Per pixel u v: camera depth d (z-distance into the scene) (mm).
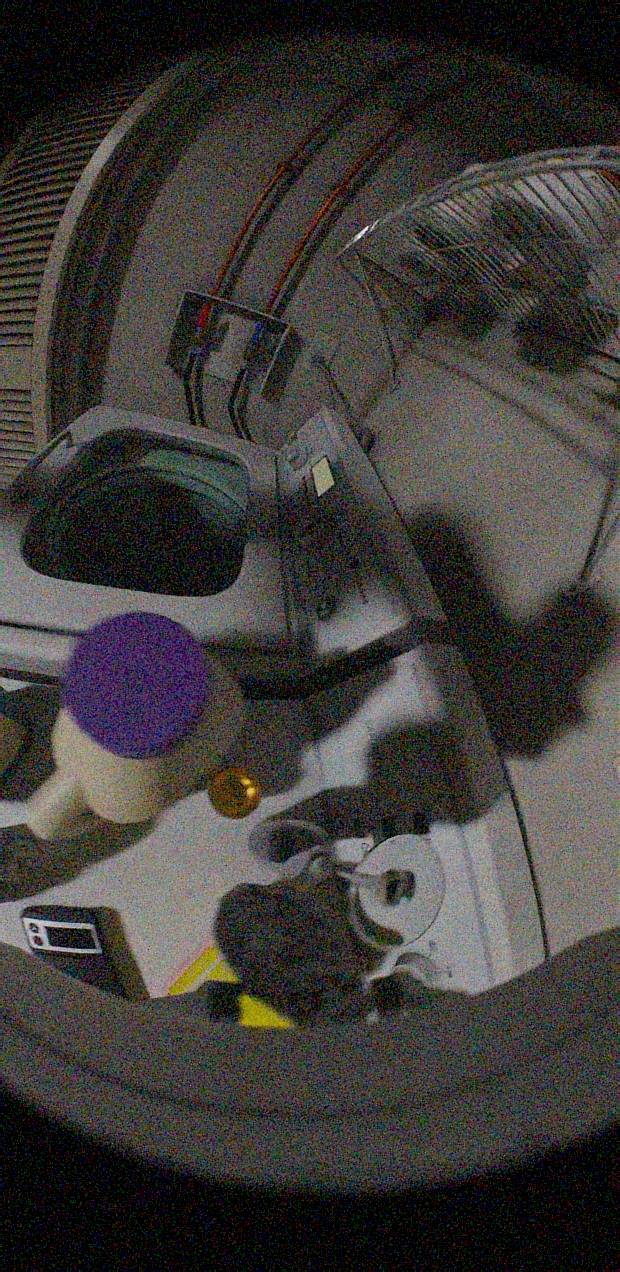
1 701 133
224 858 215
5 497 254
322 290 461
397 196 236
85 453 388
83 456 384
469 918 154
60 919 90
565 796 244
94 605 278
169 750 79
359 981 50
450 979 127
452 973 130
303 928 74
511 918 137
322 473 524
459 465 459
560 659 289
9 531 243
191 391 618
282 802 277
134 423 494
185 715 75
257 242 325
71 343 351
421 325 559
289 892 114
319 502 496
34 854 95
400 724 268
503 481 380
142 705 70
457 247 196
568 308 233
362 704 305
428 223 170
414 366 594
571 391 269
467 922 153
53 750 184
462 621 428
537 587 326
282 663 380
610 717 224
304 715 353
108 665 70
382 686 296
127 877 159
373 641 327
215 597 376
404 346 612
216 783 235
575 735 255
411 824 224
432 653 273
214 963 113
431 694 259
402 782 245
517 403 351
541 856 241
